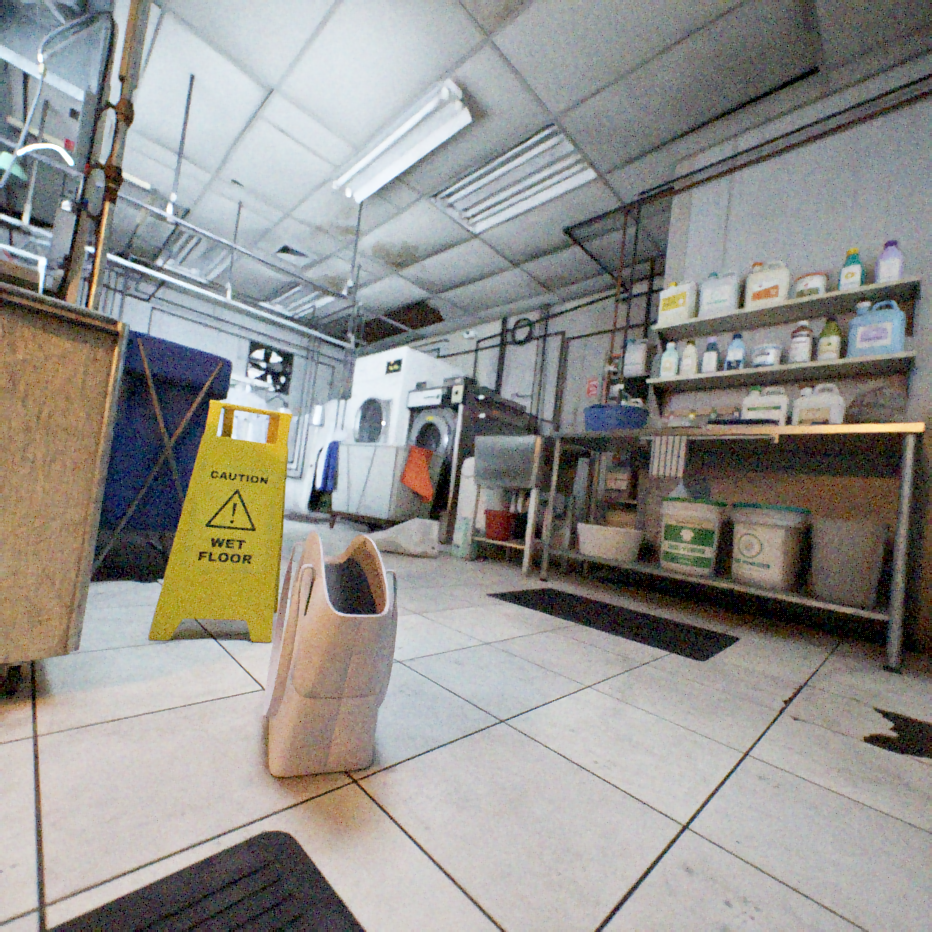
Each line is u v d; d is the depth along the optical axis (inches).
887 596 79.27
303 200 151.45
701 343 106.69
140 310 233.33
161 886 17.15
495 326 230.77
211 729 28.14
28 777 22.13
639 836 23.30
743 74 92.57
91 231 190.34
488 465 117.96
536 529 192.97
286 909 16.73
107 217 51.94
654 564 97.25
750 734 36.86
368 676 23.29
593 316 190.27
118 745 25.45
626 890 19.81
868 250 86.79
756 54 88.33
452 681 40.13
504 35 90.39
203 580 43.18
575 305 197.35
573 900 18.95
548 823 23.43
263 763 25.44
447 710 34.52
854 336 81.69
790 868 22.36
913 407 79.78
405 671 41.07
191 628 45.27
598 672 47.14
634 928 18.00
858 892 21.35
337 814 22.21
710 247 107.84
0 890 16.37
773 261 94.26
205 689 33.13
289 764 24.06
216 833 20.14
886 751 36.83
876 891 21.55
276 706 25.30
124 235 188.48
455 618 61.46
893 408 66.37
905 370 80.59
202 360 63.27
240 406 47.81
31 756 23.66
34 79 115.71
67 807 20.57
